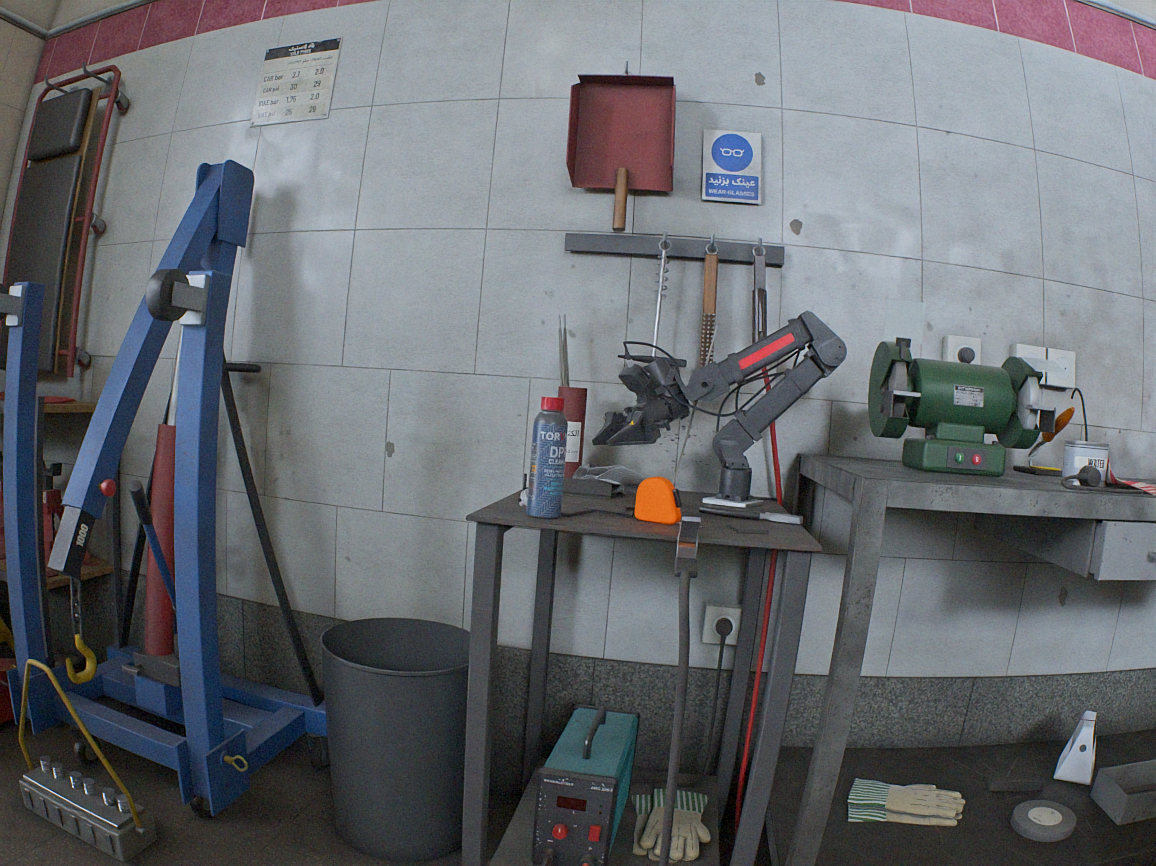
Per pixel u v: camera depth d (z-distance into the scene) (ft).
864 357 4.964
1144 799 3.094
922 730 4.879
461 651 5.214
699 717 5.200
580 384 5.337
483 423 5.471
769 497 5.059
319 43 5.669
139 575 6.090
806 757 4.850
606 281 5.287
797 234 5.028
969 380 3.717
